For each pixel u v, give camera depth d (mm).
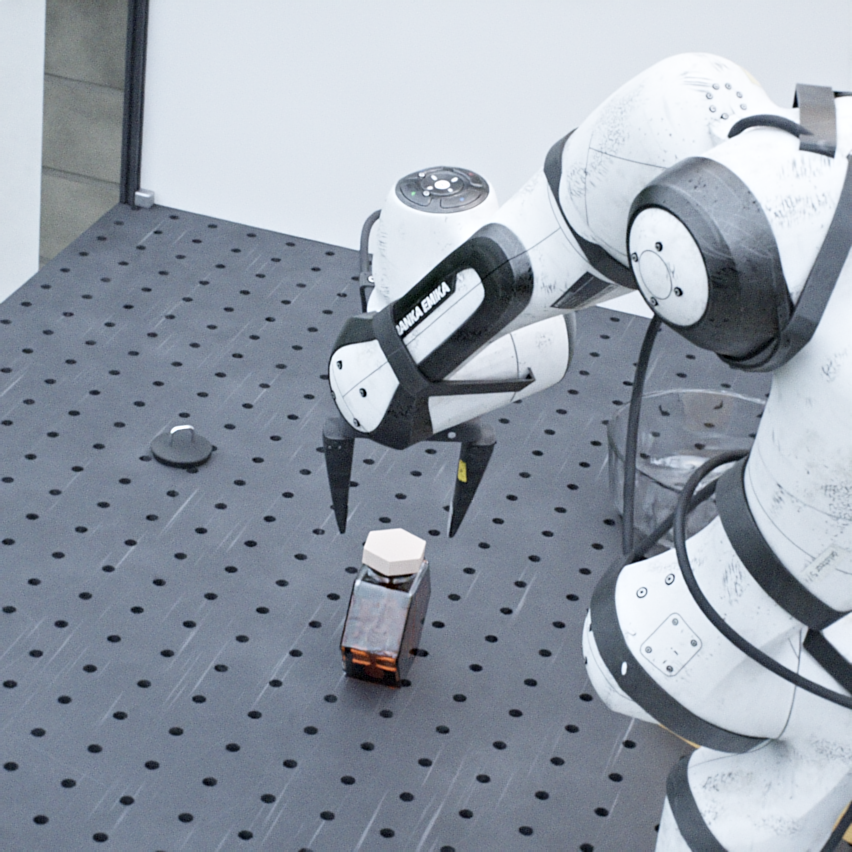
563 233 1427
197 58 2731
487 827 1846
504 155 2666
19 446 2291
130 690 1956
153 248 2724
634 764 1940
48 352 2470
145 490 2243
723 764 1535
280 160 2757
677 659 1431
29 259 3197
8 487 2221
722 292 1236
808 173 1251
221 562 2145
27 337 2495
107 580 2099
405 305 1534
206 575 2123
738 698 1440
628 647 1440
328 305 2641
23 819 1795
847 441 1280
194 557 2148
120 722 1916
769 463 1333
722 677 1424
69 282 2622
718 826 1507
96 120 3067
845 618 1449
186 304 2605
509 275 1447
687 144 1329
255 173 2775
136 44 2725
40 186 3139
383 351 1552
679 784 1542
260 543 2181
